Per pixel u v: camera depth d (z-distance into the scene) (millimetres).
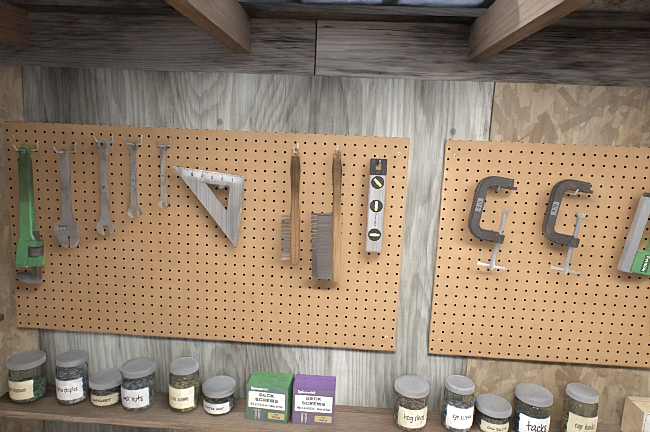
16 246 1181
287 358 1210
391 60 1104
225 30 890
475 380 1190
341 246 1131
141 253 1164
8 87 1138
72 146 1130
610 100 1062
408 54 1100
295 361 1210
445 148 1081
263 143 1102
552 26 1072
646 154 1055
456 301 1137
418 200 1124
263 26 1109
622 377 1166
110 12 1123
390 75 1110
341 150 1094
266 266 1151
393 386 1206
